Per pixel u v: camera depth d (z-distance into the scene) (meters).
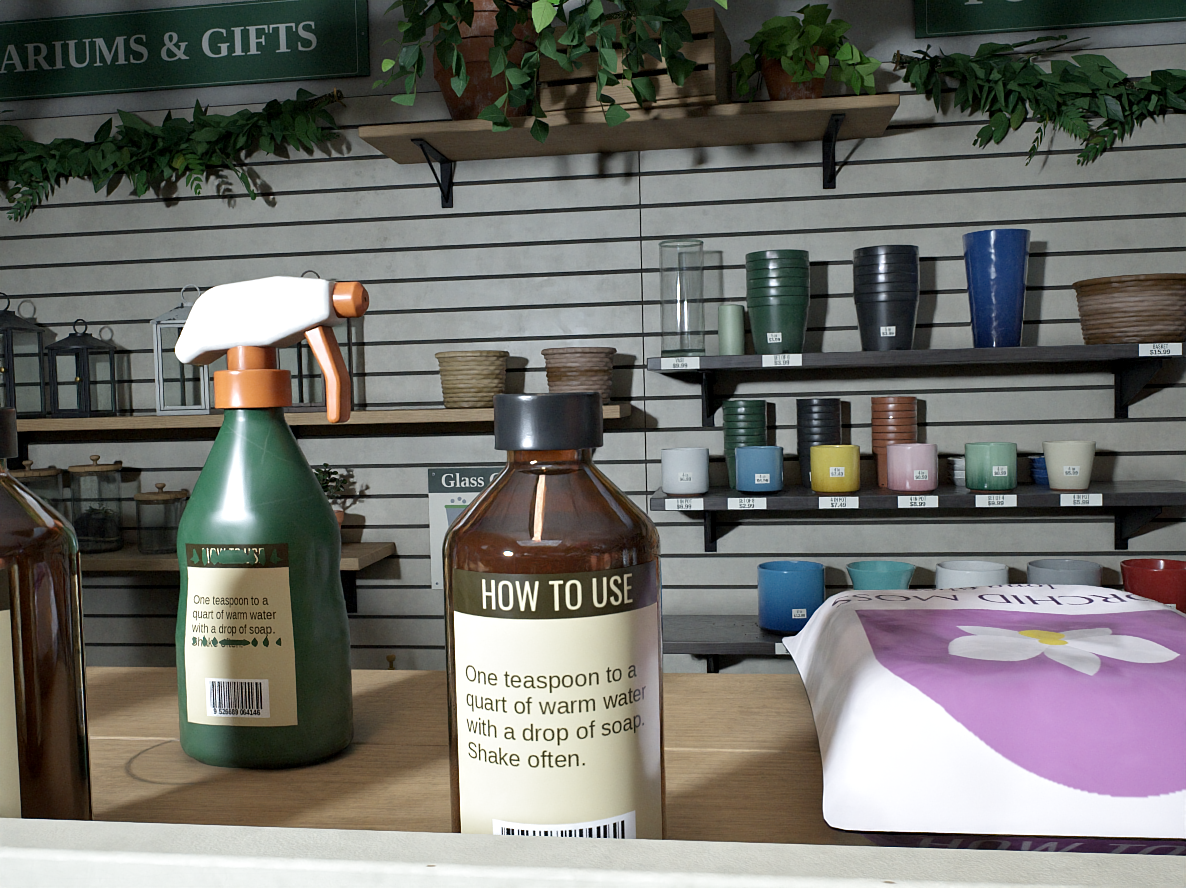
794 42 2.215
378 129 2.306
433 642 2.643
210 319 0.503
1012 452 2.192
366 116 2.596
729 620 2.473
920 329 2.446
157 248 2.687
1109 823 0.342
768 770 0.481
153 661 2.748
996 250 2.225
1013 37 2.404
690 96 2.189
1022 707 0.373
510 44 1.989
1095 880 0.196
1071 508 2.422
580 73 2.247
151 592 2.739
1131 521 2.334
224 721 0.496
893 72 2.424
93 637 2.767
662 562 2.555
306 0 2.607
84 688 0.399
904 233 2.440
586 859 0.211
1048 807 0.349
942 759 0.366
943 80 2.411
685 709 0.577
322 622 0.500
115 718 0.586
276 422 0.508
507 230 2.564
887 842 0.373
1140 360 2.236
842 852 0.211
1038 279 2.406
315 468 2.669
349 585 2.645
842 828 0.351
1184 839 0.397
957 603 0.508
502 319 2.577
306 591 0.497
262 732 0.493
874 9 2.442
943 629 0.458
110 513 2.621
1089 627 0.457
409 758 0.510
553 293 2.557
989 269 2.237
